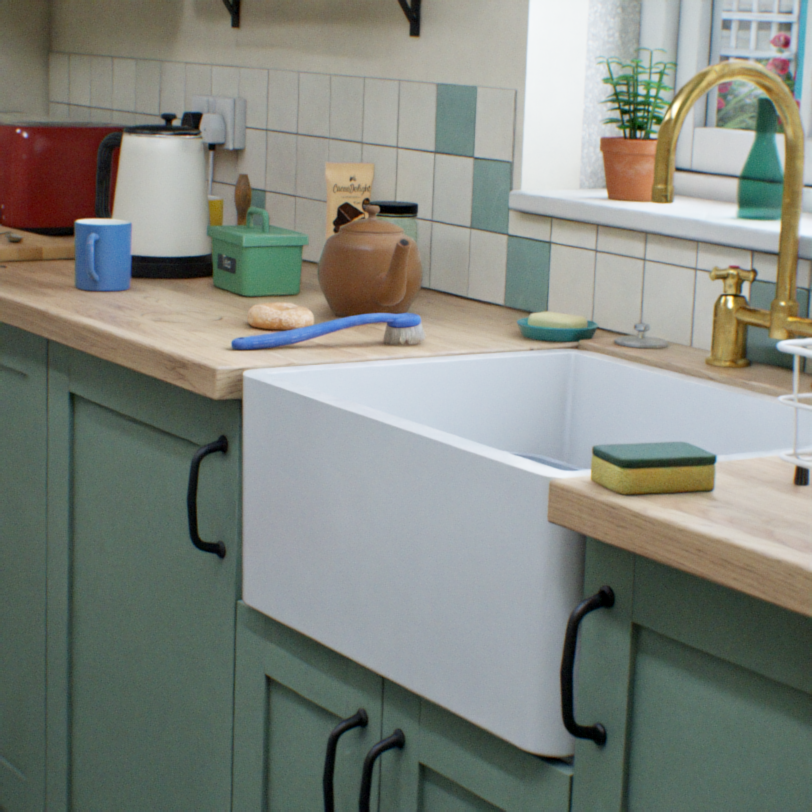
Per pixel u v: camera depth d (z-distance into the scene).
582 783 1.917
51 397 2.889
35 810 3.045
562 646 1.928
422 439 2.067
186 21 3.738
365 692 2.232
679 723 1.806
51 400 2.890
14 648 3.091
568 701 1.858
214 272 3.067
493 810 2.057
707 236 2.563
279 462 2.318
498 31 2.942
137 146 3.144
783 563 1.616
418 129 3.119
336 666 2.281
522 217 2.915
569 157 2.957
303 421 2.265
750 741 1.730
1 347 3.031
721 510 1.769
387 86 3.182
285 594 2.331
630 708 1.858
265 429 2.338
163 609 2.654
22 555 3.039
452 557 2.040
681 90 2.274
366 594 2.183
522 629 1.950
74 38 4.147
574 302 2.828
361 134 3.256
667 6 2.931
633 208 2.689
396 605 2.135
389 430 2.118
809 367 2.455
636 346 2.599
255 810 2.464
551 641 1.928
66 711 2.922
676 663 1.804
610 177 2.803
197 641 2.579
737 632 1.723
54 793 2.979
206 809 2.573
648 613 1.819
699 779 1.789
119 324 2.682
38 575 2.973
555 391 2.612
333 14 3.313
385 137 3.197
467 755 2.075
